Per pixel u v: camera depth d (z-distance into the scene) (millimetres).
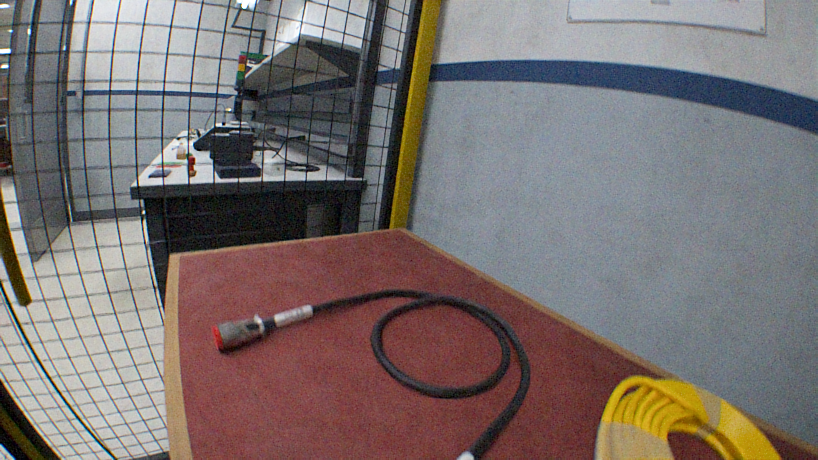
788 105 194
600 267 455
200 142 1149
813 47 142
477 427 230
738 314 269
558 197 512
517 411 250
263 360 265
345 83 1117
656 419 196
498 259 629
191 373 219
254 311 337
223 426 180
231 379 229
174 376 210
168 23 1843
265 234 899
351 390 255
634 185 402
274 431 192
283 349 288
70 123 1513
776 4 168
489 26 585
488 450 206
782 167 215
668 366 351
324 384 255
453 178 715
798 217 199
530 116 541
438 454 200
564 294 511
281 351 284
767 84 214
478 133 645
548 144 518
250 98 2638
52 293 942
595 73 428
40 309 806
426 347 336
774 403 196
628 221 414
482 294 482
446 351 333
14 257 212
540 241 548
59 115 1391
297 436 194
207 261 421
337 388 254
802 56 160
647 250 390
